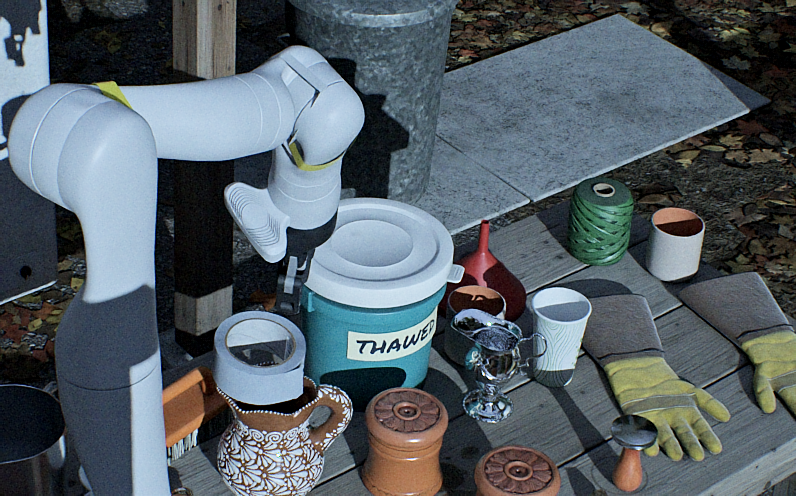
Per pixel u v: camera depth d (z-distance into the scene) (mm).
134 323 1504
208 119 1554
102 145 1397
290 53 1678
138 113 1436
